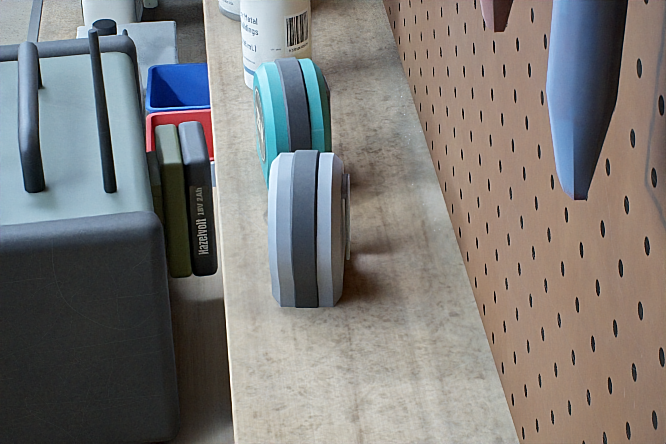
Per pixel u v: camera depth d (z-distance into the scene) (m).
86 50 1.351
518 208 0.711
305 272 0.870
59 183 1.165
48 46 1.351
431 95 0.963
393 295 0.901
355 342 0.863
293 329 0.875
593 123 0.454
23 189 1.159
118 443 1.196
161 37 3.194
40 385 1.155
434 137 0.963
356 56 1.166
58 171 1.180
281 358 0.853
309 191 0.860
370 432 0.798
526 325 0.711
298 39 1.100
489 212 0.787
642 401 0.520
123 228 1.102
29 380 1.150
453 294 0.901
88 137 1.224
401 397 0.822
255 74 0.991
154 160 1.320
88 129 1.235
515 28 0.688
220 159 1.039
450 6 0.865
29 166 1.142
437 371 0.840
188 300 1.382
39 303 1.117
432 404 0.816
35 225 1.104
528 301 0.703
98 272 1.112
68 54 1.348
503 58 0.721
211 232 1.309
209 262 1.325
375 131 1.067
